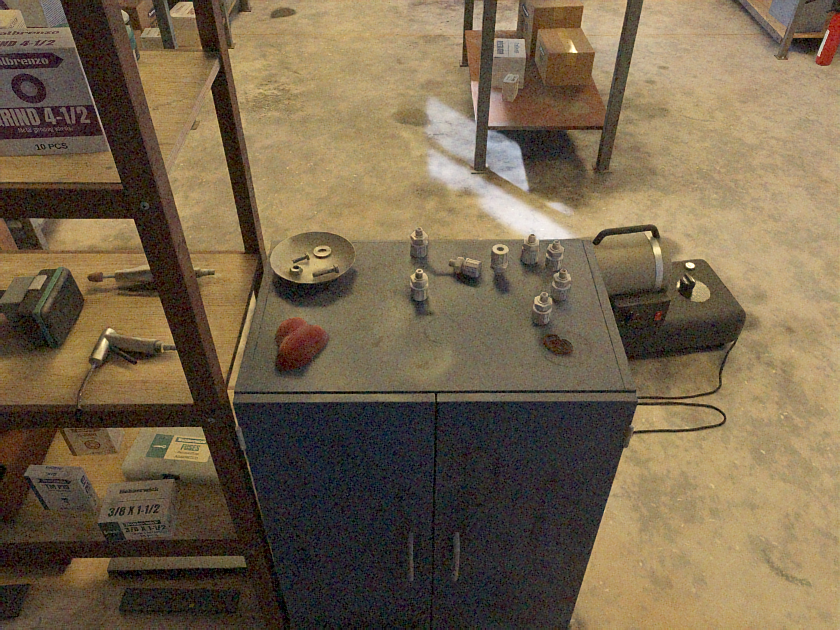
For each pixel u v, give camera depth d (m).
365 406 1.053
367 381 1.072
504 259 1.228
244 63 4.086
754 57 4.187
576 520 1.268
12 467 1.317
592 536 1.304
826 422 2.178
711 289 2.387
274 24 4.525
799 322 2.507
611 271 2.156
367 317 1.178
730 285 2.654
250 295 1.259
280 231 2.887
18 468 1.347
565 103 3.305
